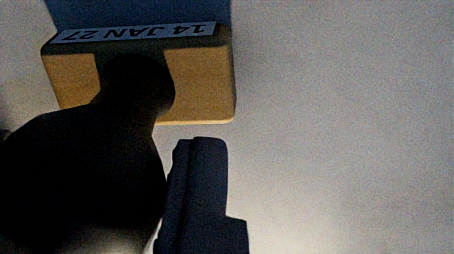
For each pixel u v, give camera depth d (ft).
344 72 0.429
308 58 0.424
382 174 0.499
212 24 0.383
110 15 0.416
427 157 0.479
